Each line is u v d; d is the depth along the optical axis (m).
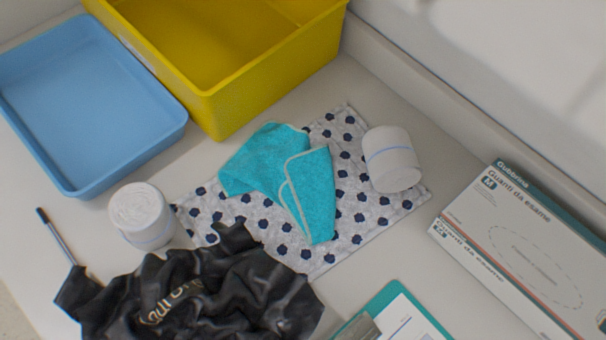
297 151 0.683
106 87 0.751
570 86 0.100
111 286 0.572
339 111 0.741
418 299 0.608
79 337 0.572
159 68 0.668
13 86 0.745
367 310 0.597
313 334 0.583
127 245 0.630
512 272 0.562
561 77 0.100
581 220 0.629
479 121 0.662
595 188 0.607
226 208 0.655
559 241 0.583
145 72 0.713
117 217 0.569
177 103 0.688
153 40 0.800
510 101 0.626
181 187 0.673
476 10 0.106
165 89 0.699
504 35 0.104
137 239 0.585
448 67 0.674
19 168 0.679
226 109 0.652
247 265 0.570
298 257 0.625
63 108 0.729
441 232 0.619
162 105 0.732
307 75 0.762
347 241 0.638
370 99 0.760
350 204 0.665
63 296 0.559
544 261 0.570
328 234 0.628
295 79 0.741
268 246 0.631
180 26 0.817
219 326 0.528
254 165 0.678
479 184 0.617
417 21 0.665
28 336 1.414
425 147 0.720
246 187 0.662
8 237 0.629
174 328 0.564
